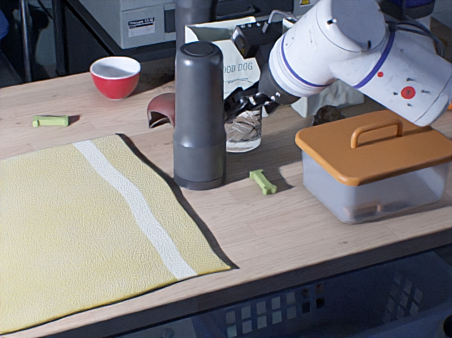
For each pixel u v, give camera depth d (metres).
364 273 2.360
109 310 1.525
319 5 1.581
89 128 1.948
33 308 1.519
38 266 1.602
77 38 3.743
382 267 2.330
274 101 1.854
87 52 3.670
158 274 1.586
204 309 1.577
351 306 2.389
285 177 1.817
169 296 1.552
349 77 1.617
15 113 1.992
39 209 1.726
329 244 1.659
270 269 1.606
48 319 1.501
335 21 1.561
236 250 1.645
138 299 1.546
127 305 1.535
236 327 2.295
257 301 2.298
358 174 1.653
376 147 1.719
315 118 1.954
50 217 1.708
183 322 2.398
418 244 1.690
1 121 1.967
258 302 2.300
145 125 1.958
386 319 2.411
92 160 1.850
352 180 1.643
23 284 1.566
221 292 1.574
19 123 1.961
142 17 3.339
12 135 1.926
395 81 1.606
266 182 1.782
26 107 2.011
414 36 1.660
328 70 1.621
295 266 1.613
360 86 1.626
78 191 1.770
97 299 1.537
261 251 1.643
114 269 1.597
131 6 3.307
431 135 1.752
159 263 1.610
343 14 1.570
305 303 2.456
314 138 1.741
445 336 2.203
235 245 1.656
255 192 1.778
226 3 3.420
